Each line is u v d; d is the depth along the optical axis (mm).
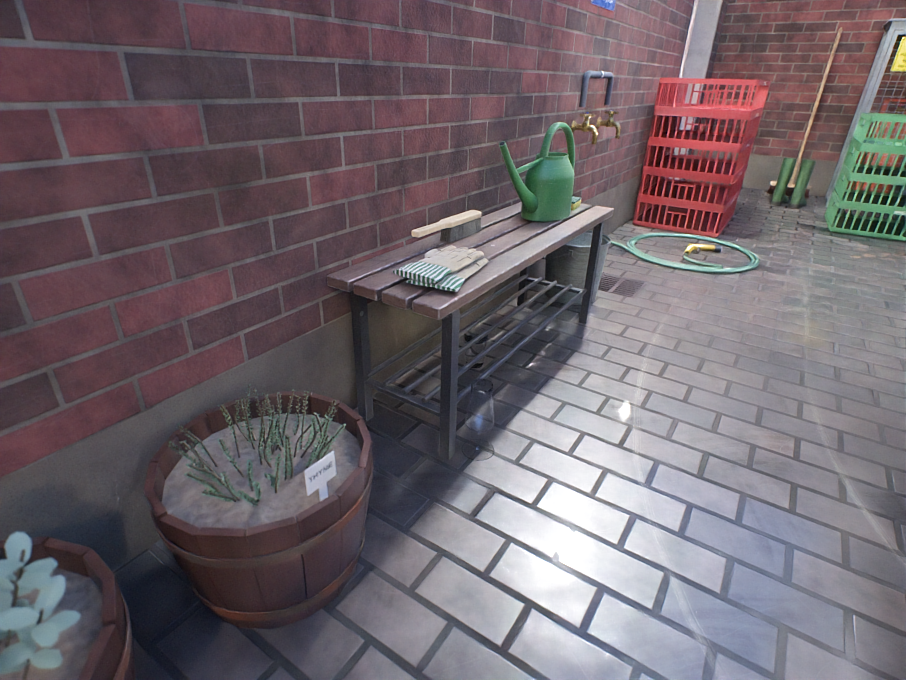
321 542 809
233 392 1105
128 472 952
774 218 3731
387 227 1388
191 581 841
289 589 833
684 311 2168
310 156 1106
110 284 836
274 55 970
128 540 990
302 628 890
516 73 1740
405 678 820
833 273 2659
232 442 975
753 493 1211
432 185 1509
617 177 3057
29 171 708
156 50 800
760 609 943
